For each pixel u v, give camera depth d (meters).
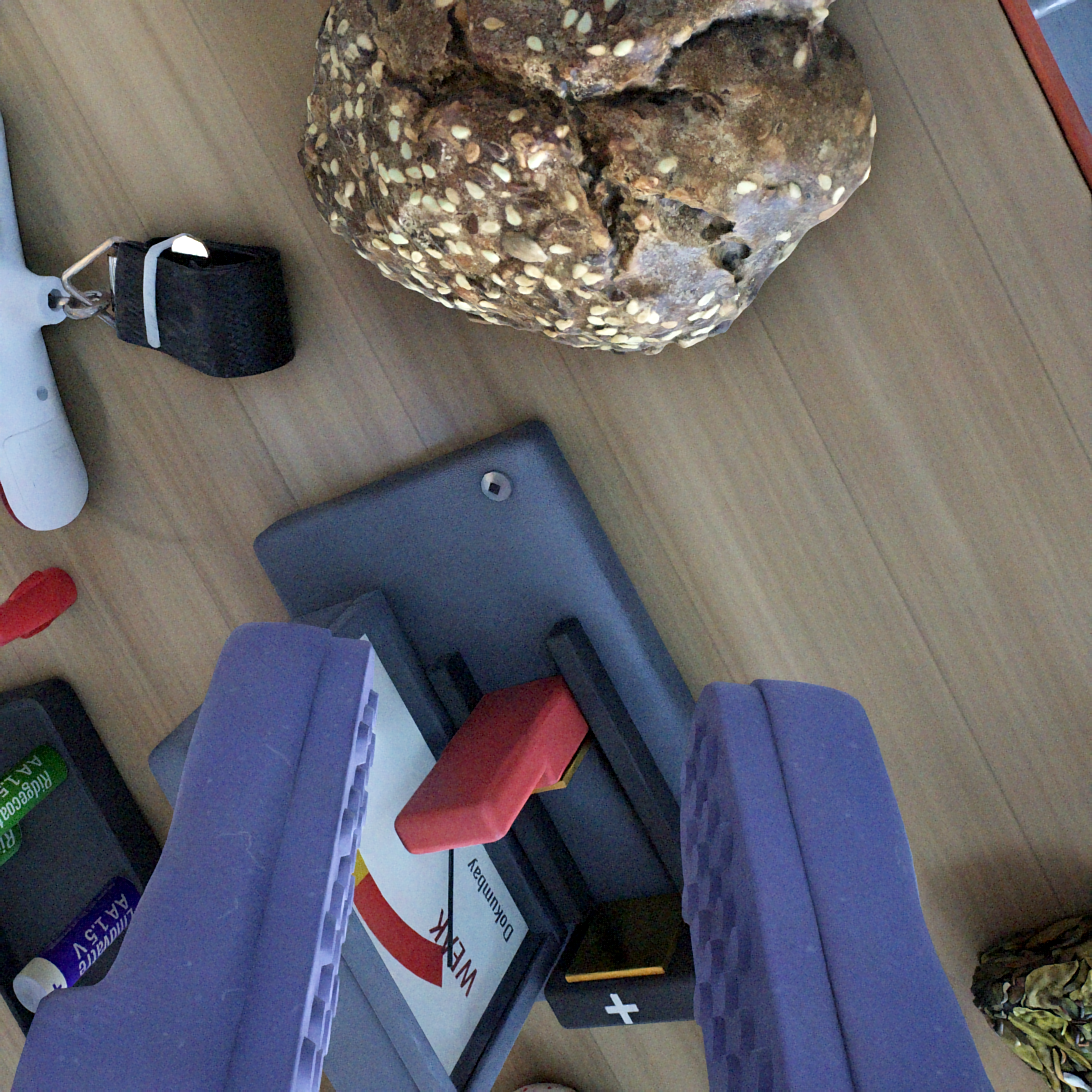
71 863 0.454
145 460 0.379
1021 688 0.281
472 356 0.317
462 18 0.251
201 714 0.093
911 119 0.254
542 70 0.243
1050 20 0.471
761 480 0.293
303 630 0.099
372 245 0.283
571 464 0.314
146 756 0.423
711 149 0.244
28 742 0.443
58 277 0.371
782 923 0.077
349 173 0.278
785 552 0.296
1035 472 0.265
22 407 0.366
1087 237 0.246
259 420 0.354
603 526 0.316
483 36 0.247
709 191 0.245
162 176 0.342
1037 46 0.246
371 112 0.266
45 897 0.468
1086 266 0.248
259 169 0.327
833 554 0.291
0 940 0.486
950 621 0.284
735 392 0.289
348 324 0.330
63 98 0.349
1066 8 0.559
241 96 0.323
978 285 0.258
